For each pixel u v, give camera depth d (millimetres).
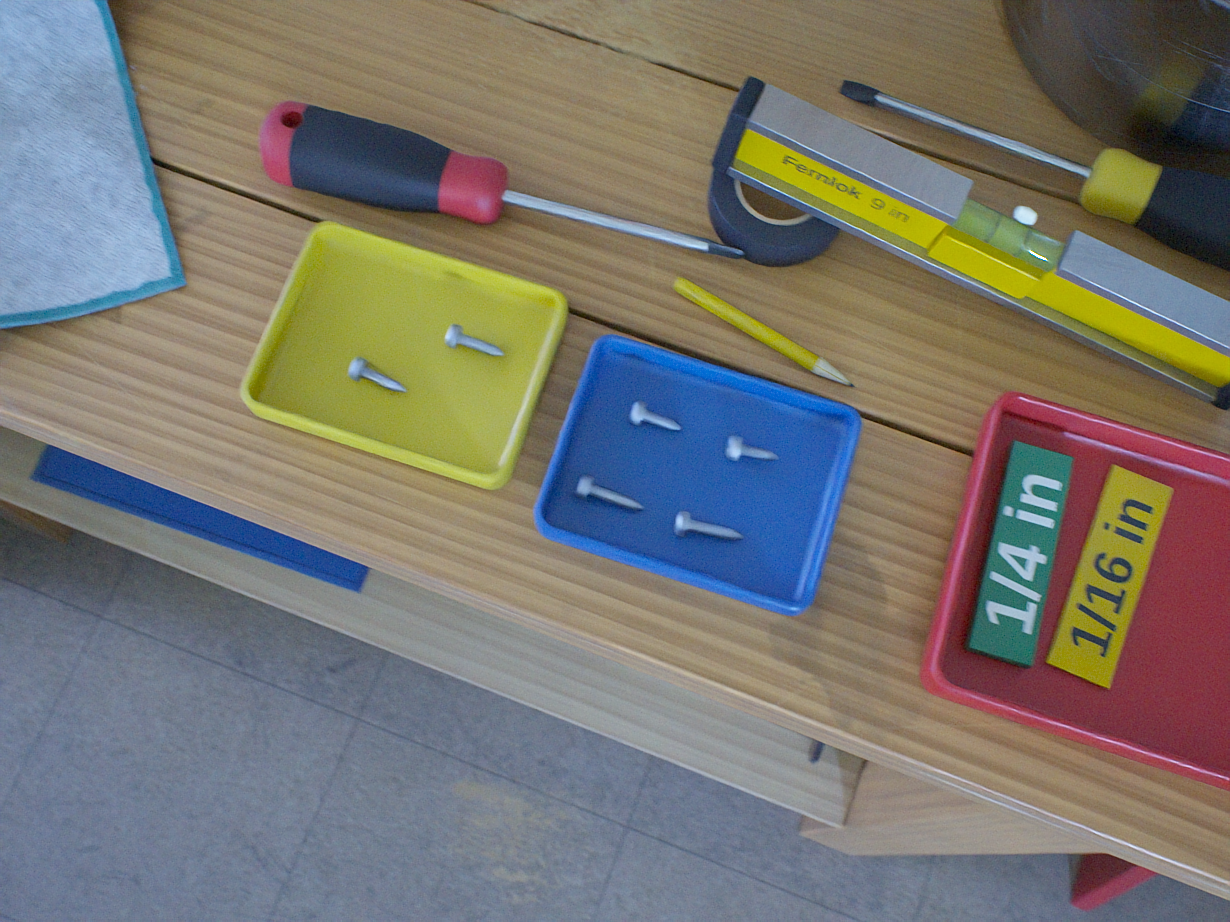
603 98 535
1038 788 449
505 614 489
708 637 465
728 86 541
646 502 477
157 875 1254
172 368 496
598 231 516
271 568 1095
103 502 1107
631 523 475
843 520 479
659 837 1268
